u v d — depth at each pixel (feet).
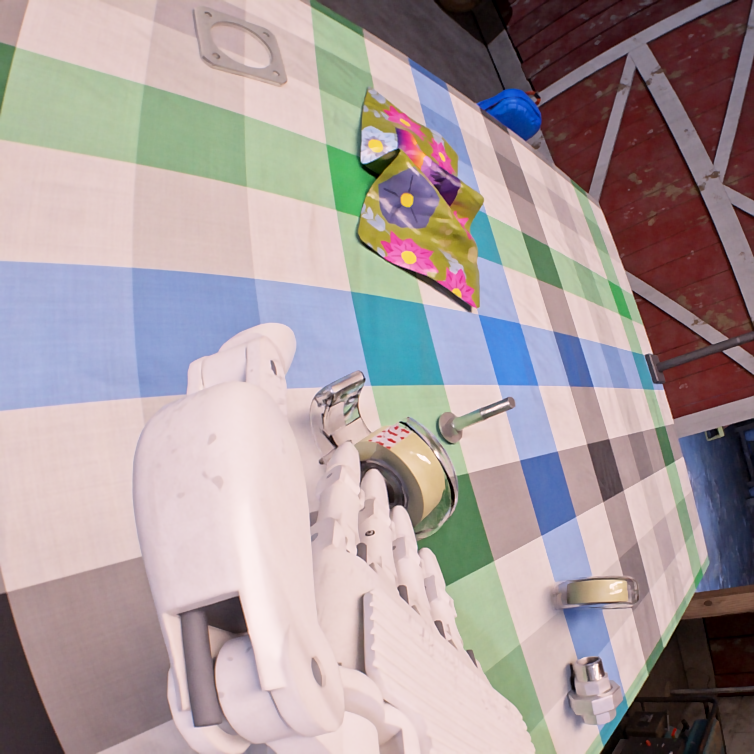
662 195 7.732
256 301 0.721
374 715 0.210
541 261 1.812
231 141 0.689
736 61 6.241
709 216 7.364
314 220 0.863
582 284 2.152
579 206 2.506
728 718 8.173
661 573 2.112
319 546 0.340
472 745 0.271
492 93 8.529
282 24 0.816
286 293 0.780
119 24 0.454
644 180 7.841
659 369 2.783
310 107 0.885
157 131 0.548
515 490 1.280
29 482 0.372
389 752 0.217
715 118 6.801
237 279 0.690
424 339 1.101
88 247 0.457
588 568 1.525
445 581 0.979
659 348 8.417
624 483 1.963
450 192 1.227
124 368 0.505
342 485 0.465
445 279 1.157
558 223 2.114
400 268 1.077
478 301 1.273
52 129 0.387
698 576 2.656
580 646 1.371
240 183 0.707
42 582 0.365
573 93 8.131
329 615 0.265
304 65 0.877
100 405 0.469
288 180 0.811
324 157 0.909
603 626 1.522
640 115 7.532
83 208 0.445
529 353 1.532
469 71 7.833
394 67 1.229
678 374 8.314
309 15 0.904
